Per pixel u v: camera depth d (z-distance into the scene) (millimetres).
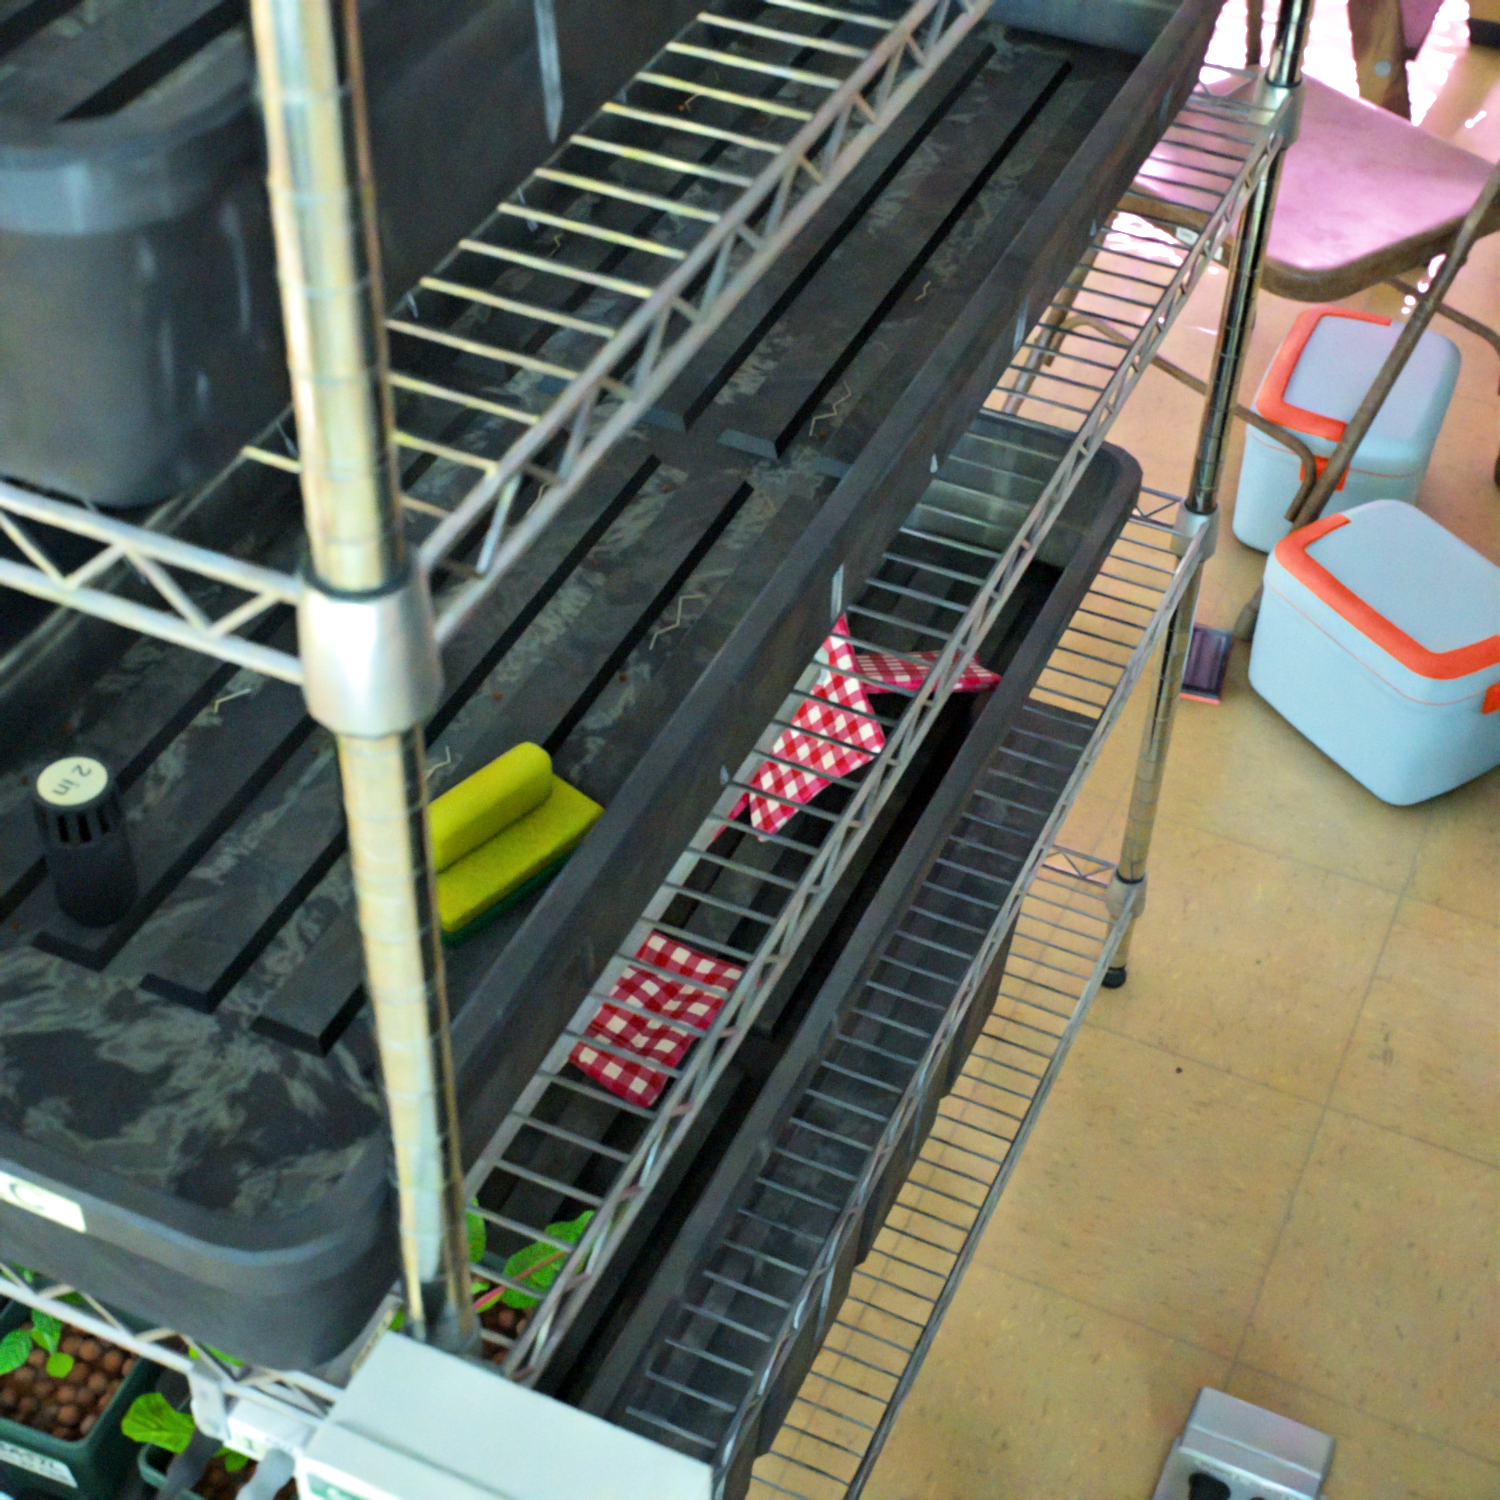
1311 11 1700
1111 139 1415
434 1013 771
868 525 1175
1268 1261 2161
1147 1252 2165
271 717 1212
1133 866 2276
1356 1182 2227
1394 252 2574
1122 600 1917
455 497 1347
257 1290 846
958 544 1350
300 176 564
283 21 538
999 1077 2306
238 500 1329
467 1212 1297
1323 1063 2329
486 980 931
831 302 1501
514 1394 851
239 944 1101
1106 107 1689
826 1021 1441
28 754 1200
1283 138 1753
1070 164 1393
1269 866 2520
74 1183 857
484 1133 1018
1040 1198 2205
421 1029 772
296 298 588
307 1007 1075
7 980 1093
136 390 642
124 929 1110
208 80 588
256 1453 1053
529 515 733
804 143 842
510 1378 961
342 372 601
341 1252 849
